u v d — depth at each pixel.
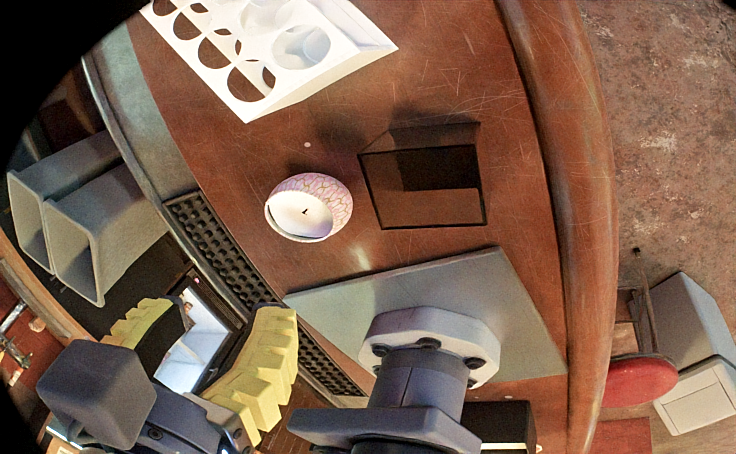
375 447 0.335
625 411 2.774
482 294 0.430
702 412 1.177
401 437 0.336
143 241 1.185
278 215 0.353
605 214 0.325
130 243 1.060
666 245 1.547
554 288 0.427
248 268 0.491
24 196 0.769
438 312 0.450
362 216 0.388
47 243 0.831
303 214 0.354
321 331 0.529
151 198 0.412
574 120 0.261
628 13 0.826
